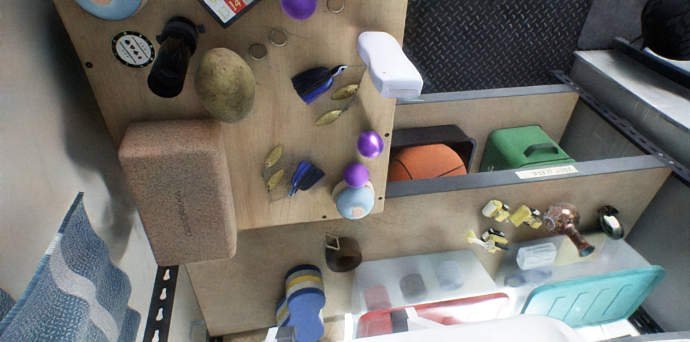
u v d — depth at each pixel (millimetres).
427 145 1188
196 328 1151
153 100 542
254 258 928
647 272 1000
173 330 933
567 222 971
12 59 459
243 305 1028
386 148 675
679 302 1102
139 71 515
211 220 594
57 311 367
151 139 519
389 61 471
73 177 551
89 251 421
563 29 1313
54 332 356
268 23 510
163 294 887
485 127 1332
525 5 1235
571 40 1346
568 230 969
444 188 921
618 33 1354
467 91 1279
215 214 588
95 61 496
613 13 1302
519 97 1282
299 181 681
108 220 647
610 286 1016
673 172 1041
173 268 724
